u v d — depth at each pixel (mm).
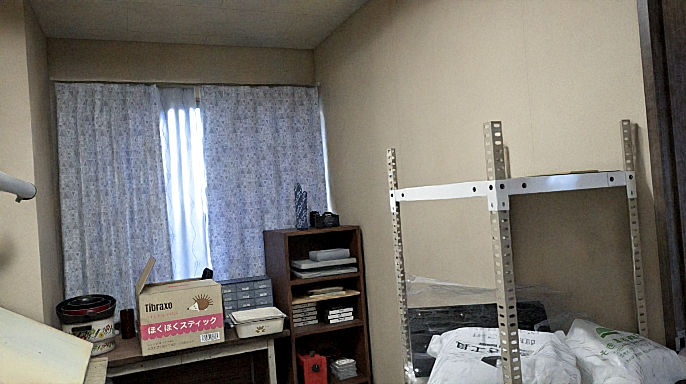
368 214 3023
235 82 3329
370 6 2835
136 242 3052
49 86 3053
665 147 1353
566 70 1625
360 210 3123
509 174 1895
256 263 3332
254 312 2936
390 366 2883
